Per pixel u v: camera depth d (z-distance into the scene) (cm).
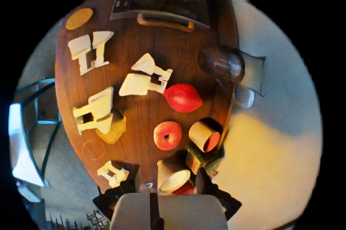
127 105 24.9
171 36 18.9
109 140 27.2
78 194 137.1
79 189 133.5
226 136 42.0
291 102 11.9
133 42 16.6
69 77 13.6
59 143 85.6
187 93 23.2
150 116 29.6
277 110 18.5
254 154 30.7
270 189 22.5
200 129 36.0
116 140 28.3
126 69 20.0
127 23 12.4
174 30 17.9
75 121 19.7
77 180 123.8
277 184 19.4
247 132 32.2
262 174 27.3
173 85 25.1
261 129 26.4
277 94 16.6
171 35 18.7
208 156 38.2
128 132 28.9
